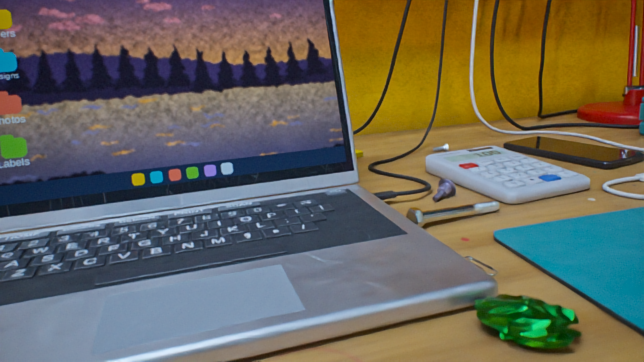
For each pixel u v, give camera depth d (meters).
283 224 0.381
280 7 0.476
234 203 0.445
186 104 0.445
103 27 0.431
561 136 0.724
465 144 0.707
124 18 0.437
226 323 0.251
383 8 0.786
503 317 0.248
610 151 0.584
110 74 0.430
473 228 0.399
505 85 0.882
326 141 0.478
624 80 0.955
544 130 0.775
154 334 0.245
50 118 0.414
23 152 0.407
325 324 0.253
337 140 0.481
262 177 0.458
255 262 0.321
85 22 0.428
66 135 0.416
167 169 0.436
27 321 0.264
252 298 0.275
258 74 0.465
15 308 0.279
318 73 0.481
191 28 0.452
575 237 0.361
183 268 0.314
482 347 0.247
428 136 0.778
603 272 0.308
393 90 0.823
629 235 0.360
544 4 0.867
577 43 0.905
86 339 0.244
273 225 0.384
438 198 0.466
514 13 0.854
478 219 0.418
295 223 0.382
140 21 0.440
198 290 0.287
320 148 0.476
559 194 0.463
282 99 0.469
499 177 0.478
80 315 0.267
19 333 0.253
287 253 0.331
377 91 0.816
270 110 0.465
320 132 0.477
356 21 0.779
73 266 0.330
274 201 0.443
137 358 0.228
